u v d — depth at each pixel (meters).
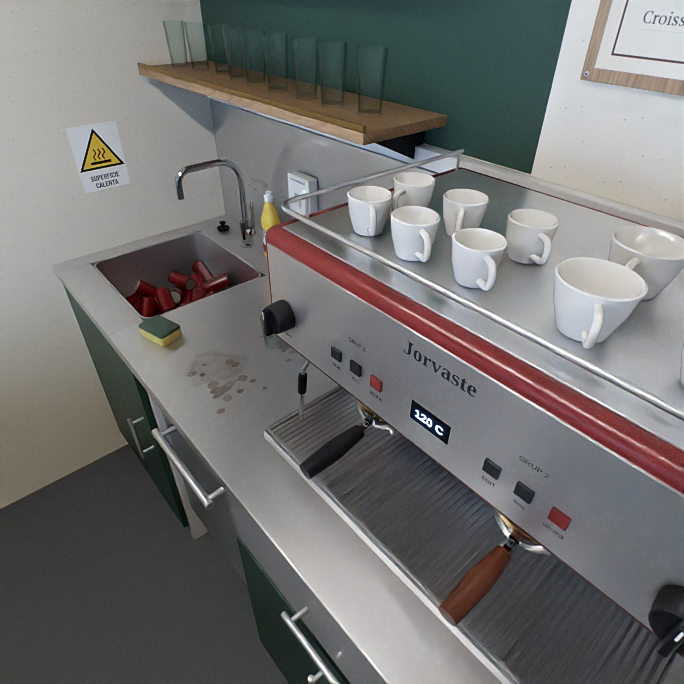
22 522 1.810
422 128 0.960
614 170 0.795
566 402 0.428
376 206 0.639
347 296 0.606
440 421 0.560
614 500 0.419
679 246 0.541
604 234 0.694
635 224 0.725
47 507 1.864
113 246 1.682
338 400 1.011
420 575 0.716
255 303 1.402
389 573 0.773
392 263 0.541
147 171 1.641
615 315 0.447
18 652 1.458
